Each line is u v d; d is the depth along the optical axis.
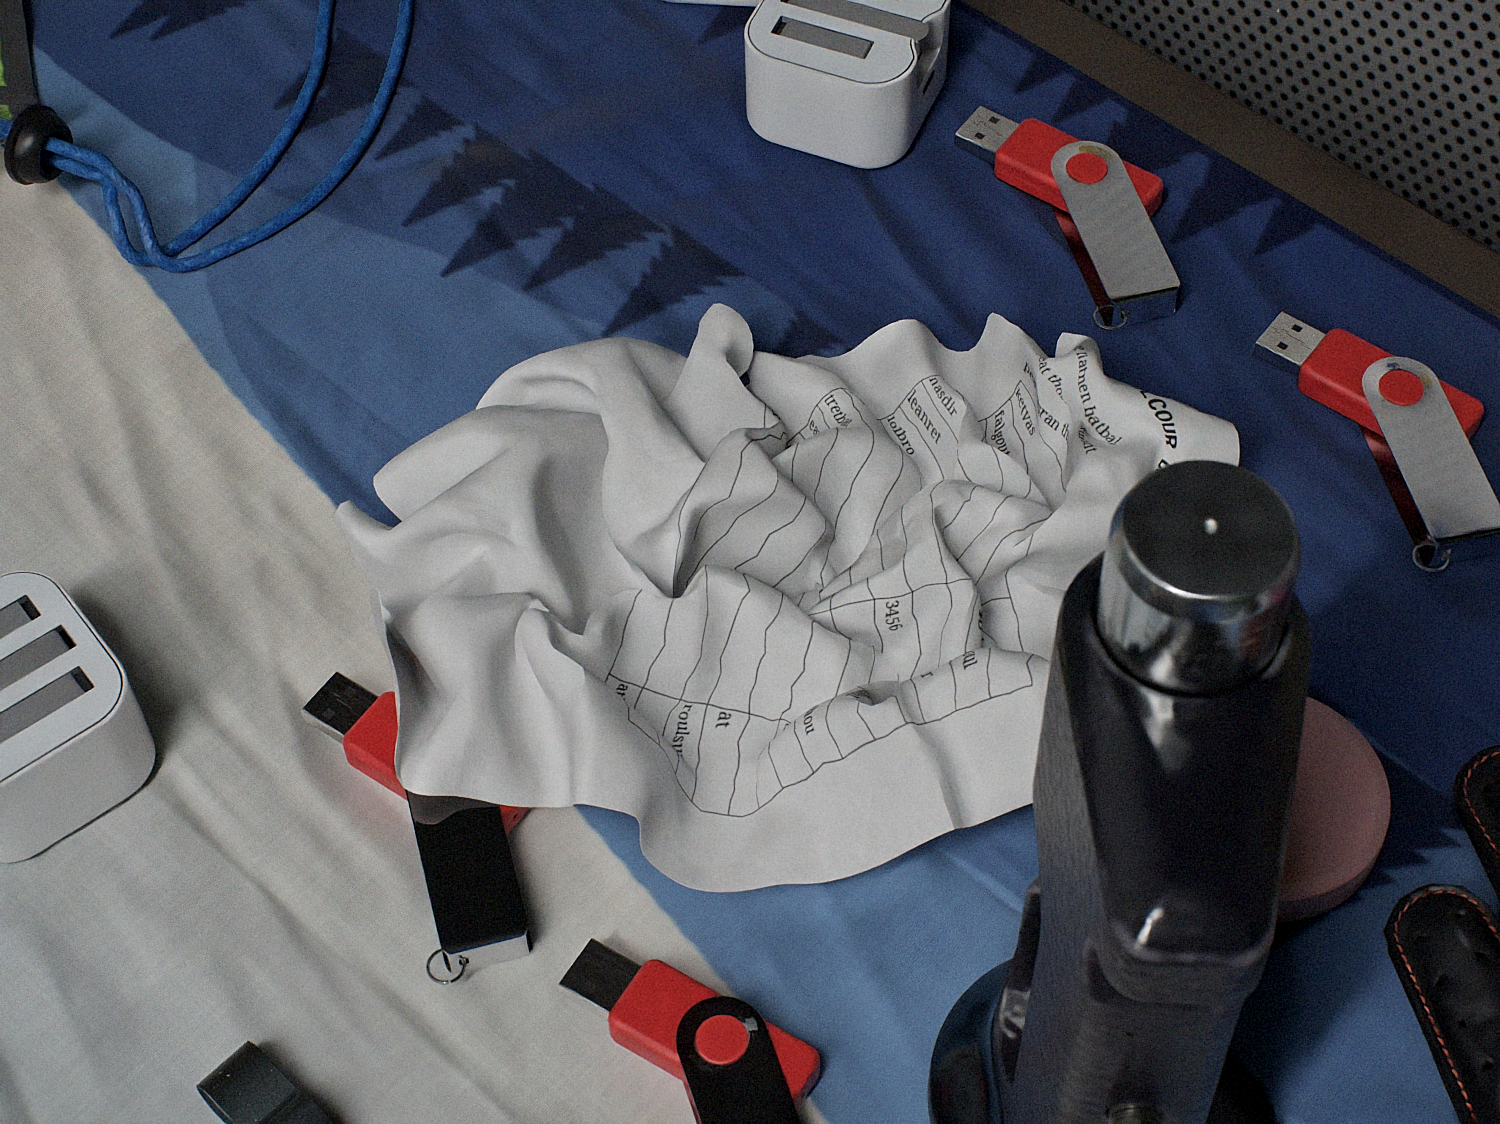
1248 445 0.568
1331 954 0.493
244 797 0.518
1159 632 0.326
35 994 0.493
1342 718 0.511
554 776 0.511
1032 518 0.523
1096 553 0.525
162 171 0.624
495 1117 0.476
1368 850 0.493
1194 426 0.532
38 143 0.596
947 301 0.594
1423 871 0.504
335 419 0.576
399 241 0.609
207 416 0.578
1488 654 0.534
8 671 0.501
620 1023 0.476
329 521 0.559
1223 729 0.331
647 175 0.620
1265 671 0.339
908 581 0.518
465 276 0.602
